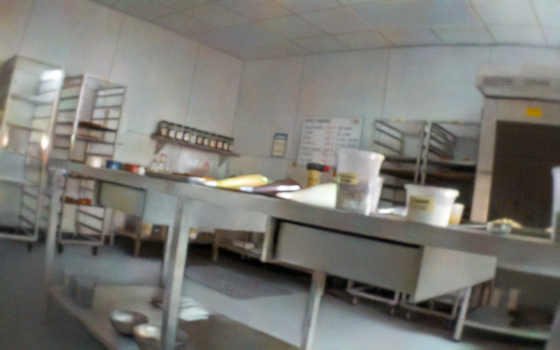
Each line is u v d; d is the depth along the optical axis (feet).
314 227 4.605
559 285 11.077
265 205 3.781
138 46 17.056
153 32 17.485
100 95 15.568
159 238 16.223
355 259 3.638
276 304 12.313
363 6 12.995
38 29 13.733
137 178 5.144
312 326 6.604
